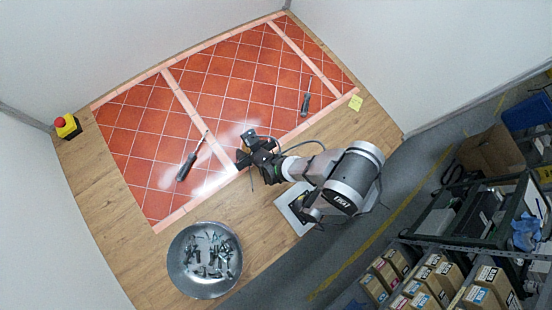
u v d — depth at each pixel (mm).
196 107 732
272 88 800
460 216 1155
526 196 898
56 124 561
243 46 840
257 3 821
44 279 322
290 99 797
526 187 920
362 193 260
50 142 602
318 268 1450
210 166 681
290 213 660
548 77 3196
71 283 381
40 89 493
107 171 624
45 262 349
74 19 424
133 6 512
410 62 637
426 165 1848
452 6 433
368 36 712
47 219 425
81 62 535
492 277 669
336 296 1406
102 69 610
